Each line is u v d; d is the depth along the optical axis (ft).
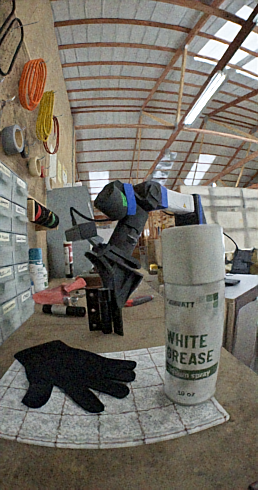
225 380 0.626
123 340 1.172
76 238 1.125
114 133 21.924
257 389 0.503
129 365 0.838
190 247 0.539
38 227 3.475
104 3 4.182
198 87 12.380
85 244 4.322
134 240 1.322
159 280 17.119
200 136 22.783
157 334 1.219
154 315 1.592
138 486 0.214
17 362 0.832
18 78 2.008
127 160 26.715
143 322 1.459
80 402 0.566
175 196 1.732
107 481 0.233
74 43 7.120
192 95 14.259
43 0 1.913
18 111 2.254
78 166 26.973
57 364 0.840
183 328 0.544
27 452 0.301
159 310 1.707
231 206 15.436
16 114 2.205
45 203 3.963
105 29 6.116
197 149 25.203
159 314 1.604
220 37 5.857
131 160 26.771
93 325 1.358
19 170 2.537
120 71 10.884
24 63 2.062
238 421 0.381
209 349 0.520
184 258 0.547
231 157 26.455
